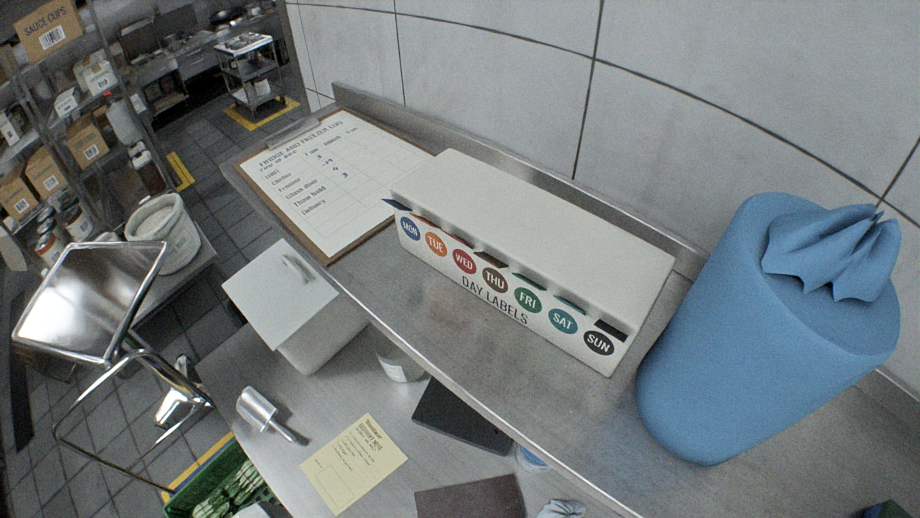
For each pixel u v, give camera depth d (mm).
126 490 1280
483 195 363
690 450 256
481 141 508
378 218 461
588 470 277
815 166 250
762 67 240
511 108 456
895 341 131
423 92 541
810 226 155
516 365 342
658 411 272
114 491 1260
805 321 145
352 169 529
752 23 224
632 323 270
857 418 272
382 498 727
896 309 145
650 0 270
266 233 2468
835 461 249
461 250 357
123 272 1036
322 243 435
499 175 384
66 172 1310
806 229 156
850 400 287
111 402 1581
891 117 179
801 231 158
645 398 291
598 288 291
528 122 452
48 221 1501
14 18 1725
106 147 1522
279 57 5009
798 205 203
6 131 1045
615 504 260
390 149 560
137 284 1002
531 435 299
